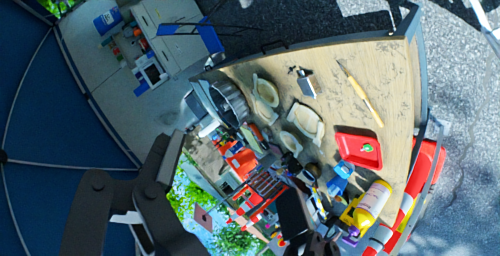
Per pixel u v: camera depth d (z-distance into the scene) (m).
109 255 0.848
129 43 2.097
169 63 2.010
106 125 2.173
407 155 0.308
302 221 0.105
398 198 0.396
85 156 1.663
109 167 2.015
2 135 0.507
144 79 2.192
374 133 0.370
